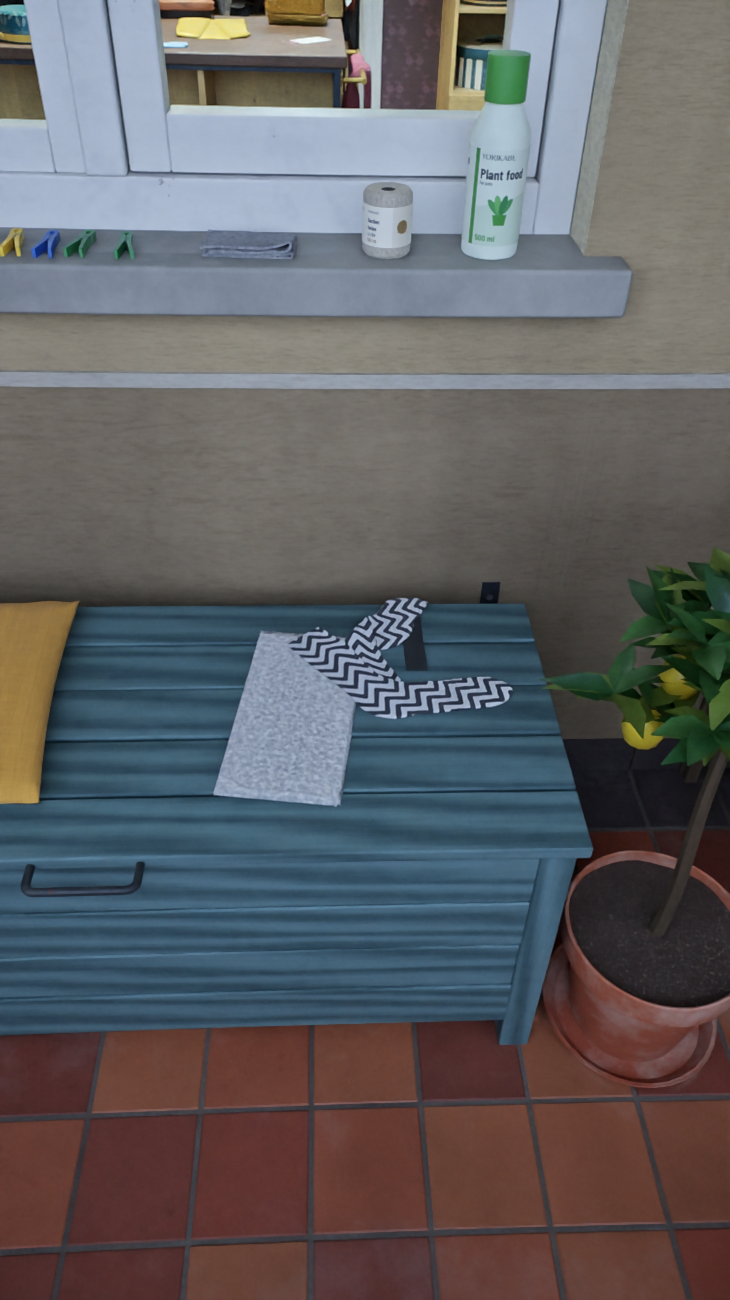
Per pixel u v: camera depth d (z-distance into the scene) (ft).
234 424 4.303
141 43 3.639
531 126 3.872
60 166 3.894
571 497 4.627
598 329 4.094
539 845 3.491
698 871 4.439
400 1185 4.056
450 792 3.709
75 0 3.515
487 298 3.802
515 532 4.747
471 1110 4.301
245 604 4.976
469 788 3.702
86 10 3.535
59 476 4.442
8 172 3.899
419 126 3.857
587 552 4.846
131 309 3.775
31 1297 3.733
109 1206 3.977
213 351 4.088
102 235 3.953
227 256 3.777
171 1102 4.301
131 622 4.451
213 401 4.226
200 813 3.573
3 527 4.611
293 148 3.890
